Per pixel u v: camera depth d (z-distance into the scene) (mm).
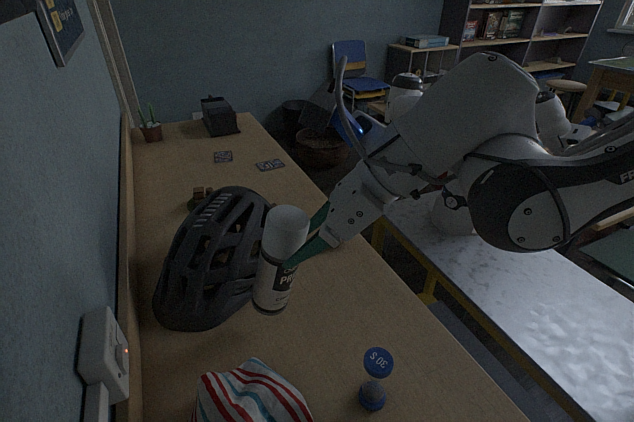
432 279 1620
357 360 587
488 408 523
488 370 1251
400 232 1136
